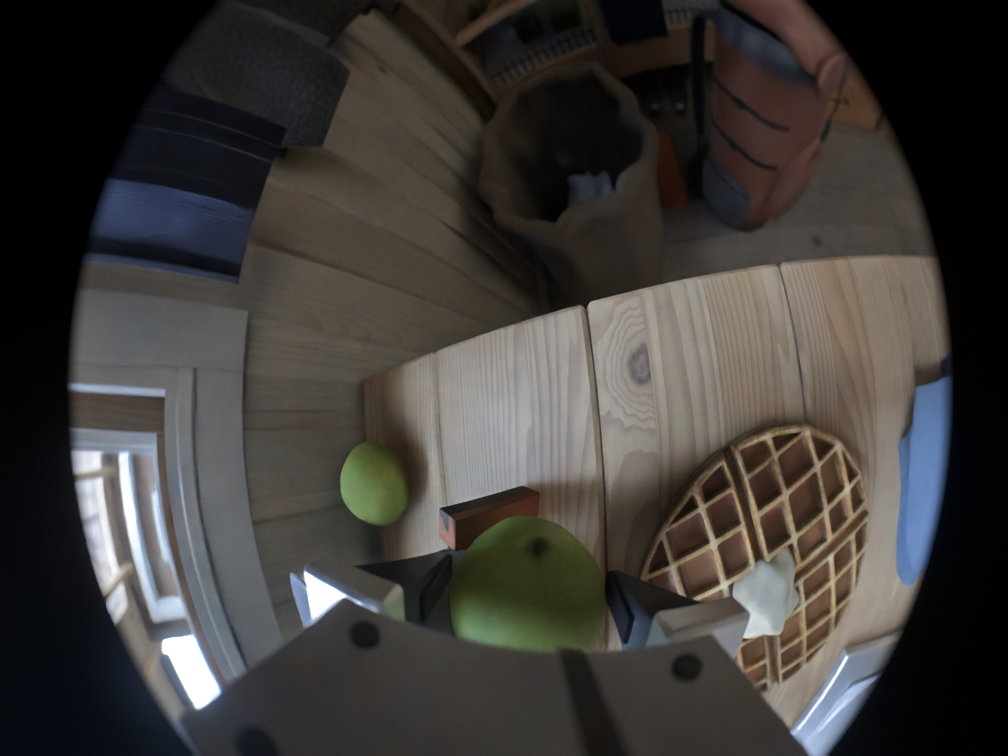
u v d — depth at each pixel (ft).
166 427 0.320
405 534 0.845
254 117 0.247
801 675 0.174
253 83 0.309
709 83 1.866
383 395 0.917
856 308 0.209
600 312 0.534
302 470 0.785
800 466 0.279
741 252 2.007
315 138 0.633
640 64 1.595
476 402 0.692
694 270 2.318
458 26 1.762
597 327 0.537
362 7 0.521
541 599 0.248
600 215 1.160
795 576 0.250
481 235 2.083
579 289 2.020
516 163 1.914
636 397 0.492
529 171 2.059
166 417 0.323
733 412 0.389
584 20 1.384
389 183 1.252
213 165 0.210
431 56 1.620
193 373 0.413
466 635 0.251
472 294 1.888
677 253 2.411
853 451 0.216
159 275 0.284
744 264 1.999
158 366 0.308
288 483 0.726
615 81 1.023
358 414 1.064
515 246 2.647
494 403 0.663
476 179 2.110
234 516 0.505
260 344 0.679
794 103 0.470
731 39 0.492
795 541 0.256
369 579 0.191
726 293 0.395
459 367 0.725
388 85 1.183
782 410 0.331
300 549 0.711
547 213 2.607
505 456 0.642
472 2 2.128
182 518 0.324
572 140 1.946
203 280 0.457
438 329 1.547
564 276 1.876
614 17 1.058
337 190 0.959
